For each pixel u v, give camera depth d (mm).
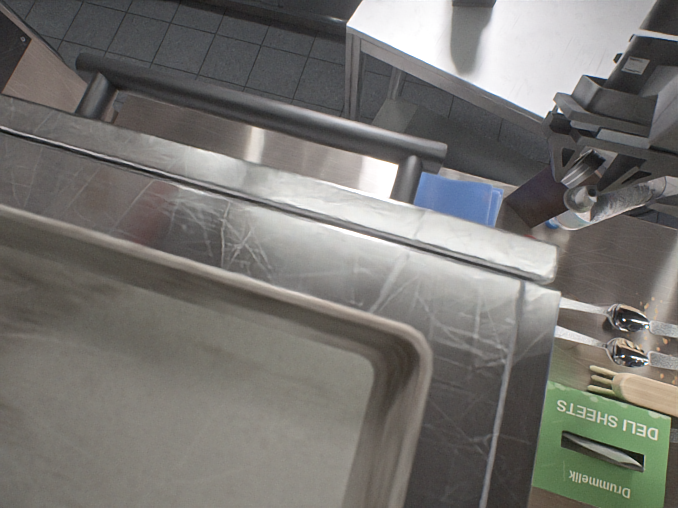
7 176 192
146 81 230
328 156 584
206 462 151
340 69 1673
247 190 192
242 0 1593
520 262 181
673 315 521
